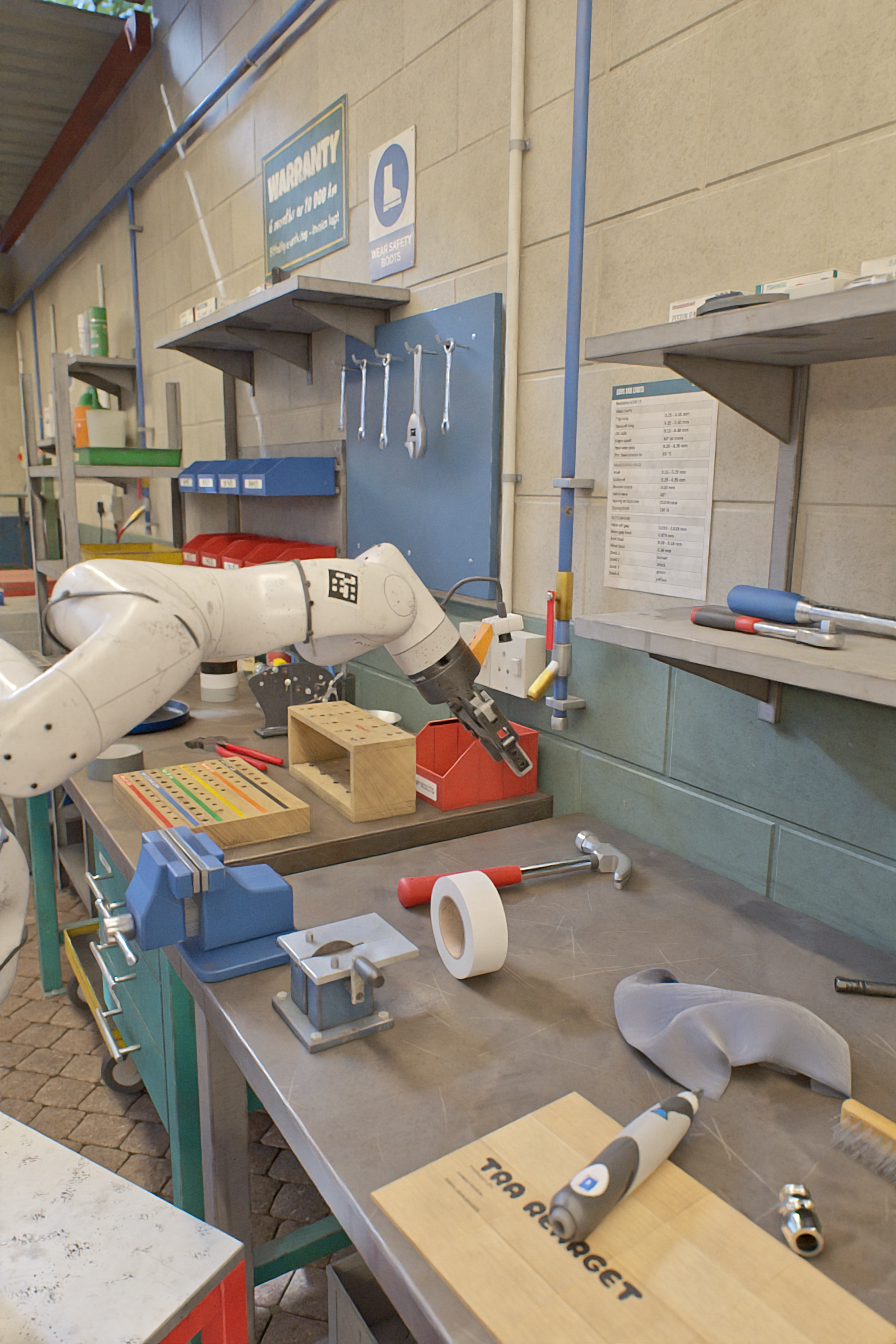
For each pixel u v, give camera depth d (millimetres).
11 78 3553
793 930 1147
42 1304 836
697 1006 906
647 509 1373
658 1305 617
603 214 1393
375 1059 883
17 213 5226
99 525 4532
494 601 1735
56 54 3355
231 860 1342
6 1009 2598
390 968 1048
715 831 1323
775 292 977
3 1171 995
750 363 1085
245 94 2496
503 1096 832
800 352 1004
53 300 4938
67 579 759
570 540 1477
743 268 1189
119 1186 976
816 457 1126
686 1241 669
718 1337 594
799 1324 604
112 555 2776
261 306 1943
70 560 2617
